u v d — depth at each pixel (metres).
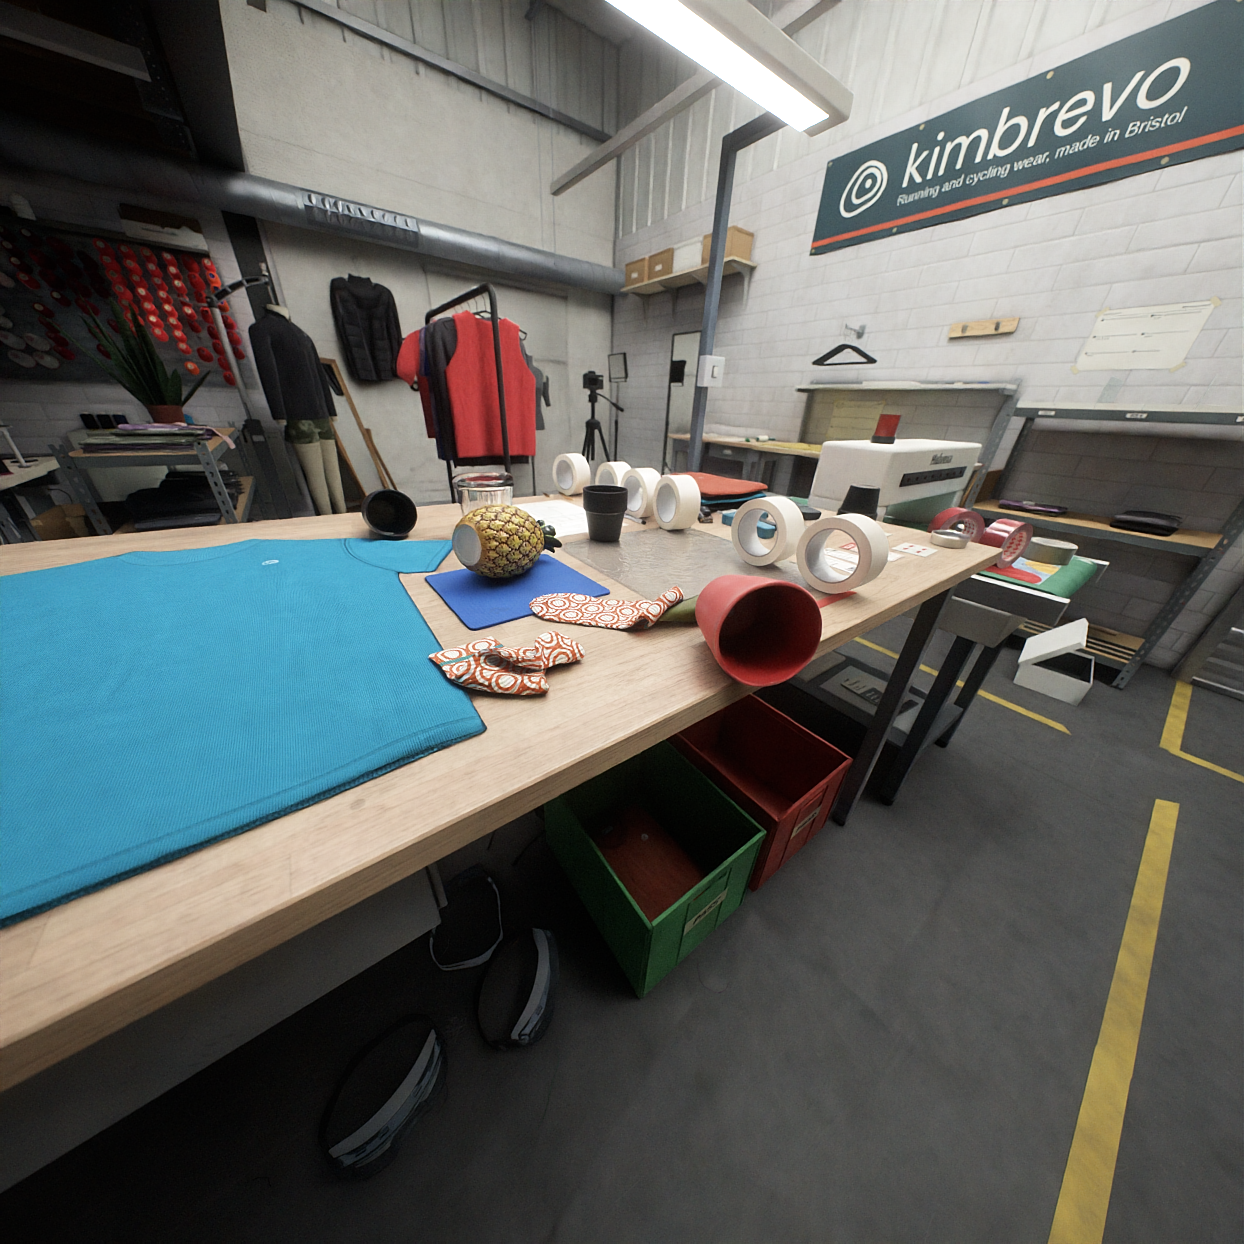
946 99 2.285
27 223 2.504
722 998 0.888
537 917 1.014
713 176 3.519
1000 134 2.156
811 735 1.203
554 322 4.490
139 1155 0.678
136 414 3.096
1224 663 1.966
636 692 0.385
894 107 2.505
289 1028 0.820
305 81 2.924
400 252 3.567
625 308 4.657
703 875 1.077
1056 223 2.087
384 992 0.875
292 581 0.566
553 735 0.331
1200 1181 0.697
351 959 0.294
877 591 0.629
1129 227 1.921
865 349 2.891
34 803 0.255
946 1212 0.660
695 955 0.956
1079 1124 0.748
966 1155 0.712
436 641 0.447
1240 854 1.239
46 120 2.432
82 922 0.204
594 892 0.948
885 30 2.454
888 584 0.657
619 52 3.959
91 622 0.449
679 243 3.883
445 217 3.646
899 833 1.257
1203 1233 0.652
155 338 2.994
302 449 2.974
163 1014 0.229
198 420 3.290
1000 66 2.143
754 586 0.361
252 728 0.319
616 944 0.914
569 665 0.420
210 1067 0.769
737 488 1.101
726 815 1.010
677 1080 0.778
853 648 2.238
